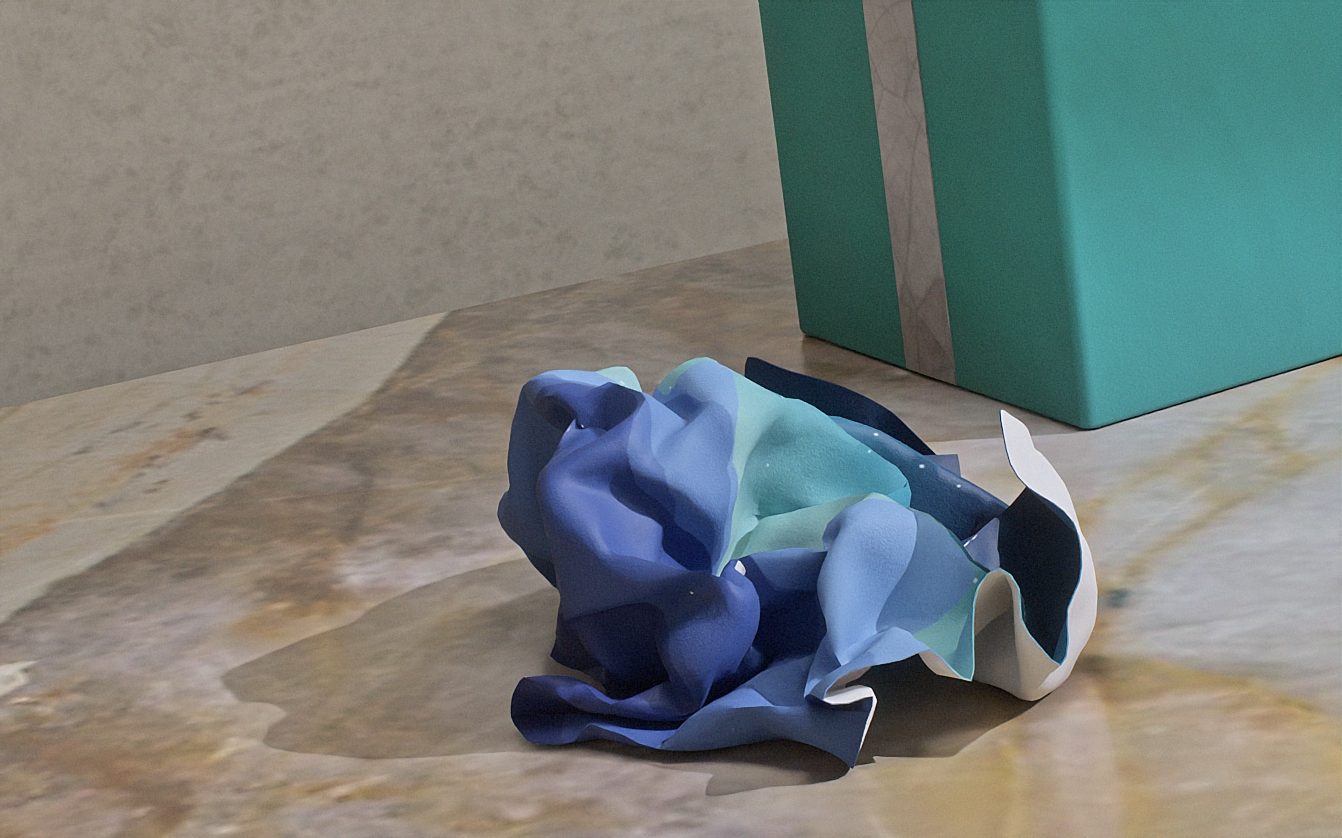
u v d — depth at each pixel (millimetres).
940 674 662
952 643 682
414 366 961
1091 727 664
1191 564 739
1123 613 718
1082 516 776
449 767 687
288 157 1050
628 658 690
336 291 1063
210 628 782
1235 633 699
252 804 683
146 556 836
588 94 1075
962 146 847
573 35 1070
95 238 1037
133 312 1045
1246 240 841
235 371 981
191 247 1047
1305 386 842
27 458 927
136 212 1039
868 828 634
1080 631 675
